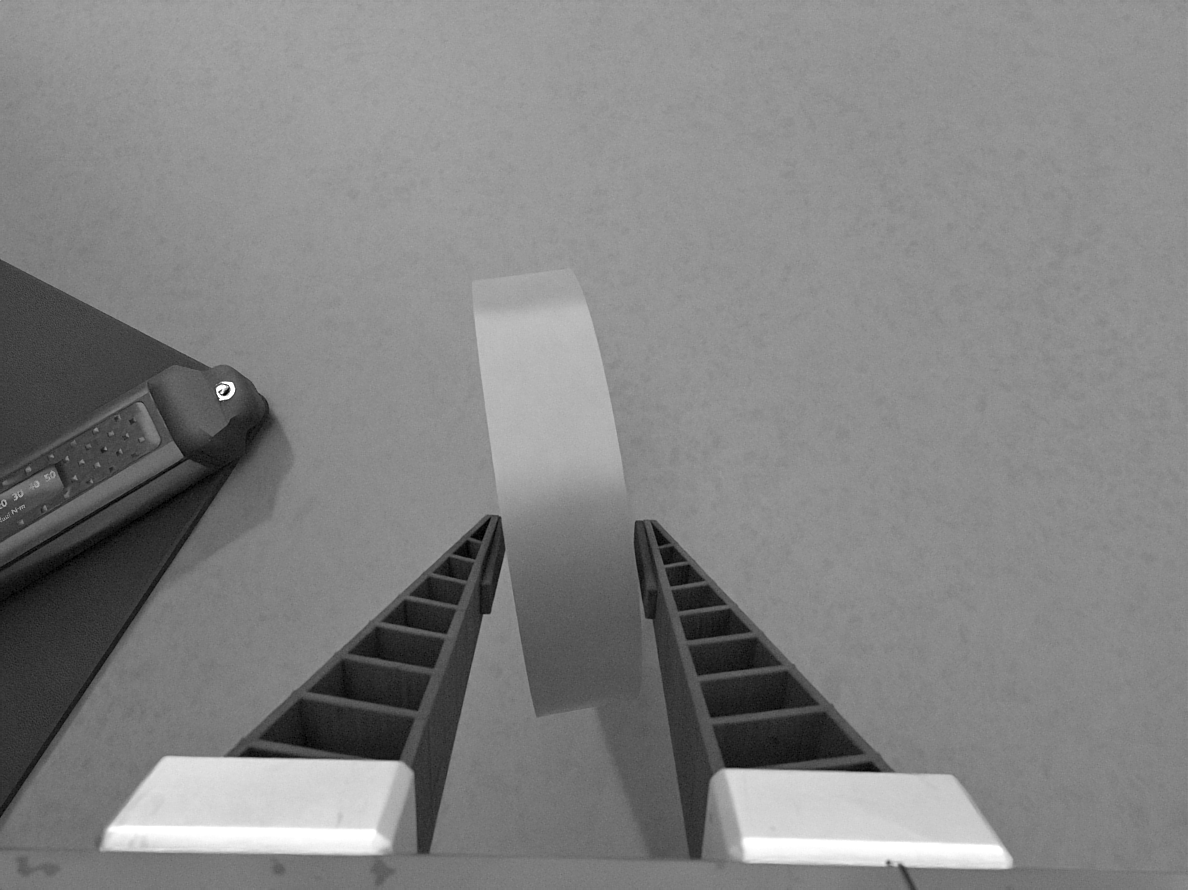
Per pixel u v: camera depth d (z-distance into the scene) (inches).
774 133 13.00
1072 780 9.53
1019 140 12.53
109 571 11.39
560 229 12.77
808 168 12.72
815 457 11.13
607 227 12.70
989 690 9.94
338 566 11.25
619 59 13.81
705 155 12.98
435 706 3.55
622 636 5.49
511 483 5.11
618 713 10.25
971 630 10.19
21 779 10.58
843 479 10.99
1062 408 11.04
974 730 9.81
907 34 13.41
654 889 2.10
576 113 13.51
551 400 5.29
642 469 11.31
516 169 13.24
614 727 10.20
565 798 9.97
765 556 10.74
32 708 10.83
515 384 5.33
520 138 13.44
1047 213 12.06
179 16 15.12
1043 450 10.87
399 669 3.79
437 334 12.34
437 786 3.68
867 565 10.58
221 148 13.96
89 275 13.32
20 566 10.67
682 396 11.62
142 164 14.00
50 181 14.06
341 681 3.89
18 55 15.15
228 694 10.79
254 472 11.85
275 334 12.61
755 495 11.03
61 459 10.76
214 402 11.19
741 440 11.32
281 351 12.50
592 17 14.18
